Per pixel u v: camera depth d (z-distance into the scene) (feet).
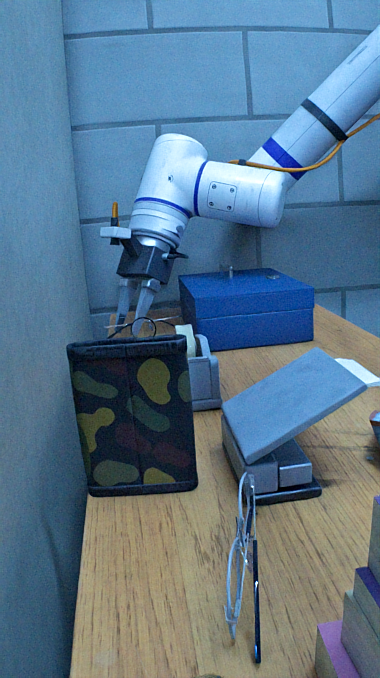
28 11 1.845
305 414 1.213
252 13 3.330
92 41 3.256
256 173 2.719
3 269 1.292
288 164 3.052
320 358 1.423
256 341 2.539
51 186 2.267
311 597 0.911
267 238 3.735
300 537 1.096
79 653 0.811
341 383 1.245
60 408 1.966
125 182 3.520
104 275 3.657
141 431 1.272
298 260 3.802
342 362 2.197
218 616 0.885
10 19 1.504
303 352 2.417
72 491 1.998
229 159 3.566
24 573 1.128
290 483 1.229
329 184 3.693
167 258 2.787
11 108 1.495
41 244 1.897
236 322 2.504
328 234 3.782
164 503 1.275
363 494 1.235
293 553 1.045
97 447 1.281
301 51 3.434
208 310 2.473
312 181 3.673
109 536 1.150
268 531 1.129
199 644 0.822
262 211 2.715
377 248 3.855
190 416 1.276
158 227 2.774
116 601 0.939
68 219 2.837
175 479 1.309
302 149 3.003
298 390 1.334
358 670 0.628
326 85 2.891
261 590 0.944
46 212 2.073
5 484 1.095
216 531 1.145
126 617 0.895
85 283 3.527
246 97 3.473
